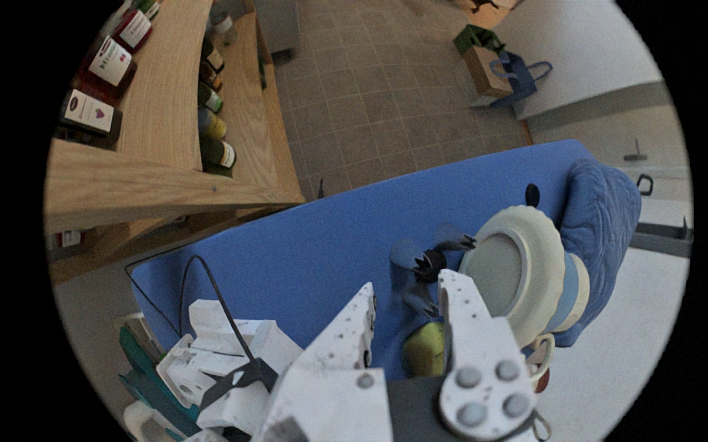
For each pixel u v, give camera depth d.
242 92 0.455
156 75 0.103
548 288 0.067
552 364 0.208
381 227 0.151
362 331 0.065
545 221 0.085
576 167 0.159
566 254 0.094
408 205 0.154
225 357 0.088
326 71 0.965
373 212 0.149
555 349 0.236
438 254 0.156
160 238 0.325
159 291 0.111
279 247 0.136
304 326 0.143
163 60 0.102
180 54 0.110
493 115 1.217
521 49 0.868
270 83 0.818
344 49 0.973
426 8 1.060
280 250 0.137
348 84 0.998
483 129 1.199
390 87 1.047
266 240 0.134
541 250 0.079
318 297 0.144
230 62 0.431
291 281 0.139
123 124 0.096
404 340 0.162
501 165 0.173
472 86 1.030
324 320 0.146
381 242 0.152
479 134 1.192
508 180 0.176
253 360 0.061
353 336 0.063
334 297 0.147
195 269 0.122
